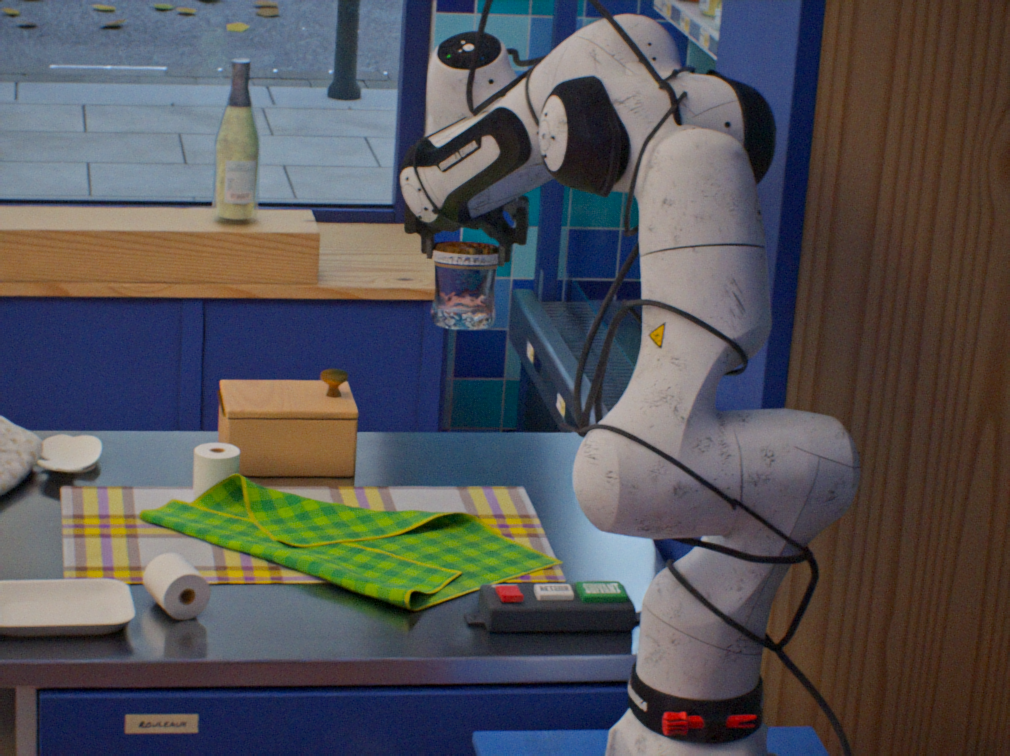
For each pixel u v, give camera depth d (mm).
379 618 2593
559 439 3132
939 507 2586
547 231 5071
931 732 2673
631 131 2274
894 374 2528
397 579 2682
